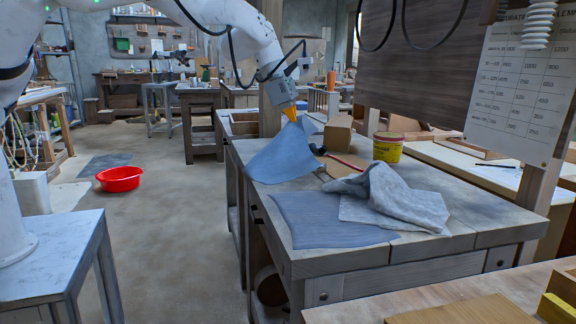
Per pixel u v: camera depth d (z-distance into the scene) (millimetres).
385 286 626
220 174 3258
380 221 591
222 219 2348
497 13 646
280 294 1221
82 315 1464
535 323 420
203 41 6524
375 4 1111
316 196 724
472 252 662
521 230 614
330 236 561
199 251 1957
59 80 5504
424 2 881
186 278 1716
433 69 867
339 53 7072
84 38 5976
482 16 655
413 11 927
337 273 578
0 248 565
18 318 498
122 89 6411
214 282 1687
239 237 1552
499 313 436
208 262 1852
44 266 565
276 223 607
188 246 2008
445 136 1327
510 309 443
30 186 2205
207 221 2317
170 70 4930
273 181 808
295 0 6741
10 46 499
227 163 2016
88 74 6175
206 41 6539
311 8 6877
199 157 3810
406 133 1400
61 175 3195
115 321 847
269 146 858
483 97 723
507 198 877
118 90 6398
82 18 5872
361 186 715
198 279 1709
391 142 919
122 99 6352
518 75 641
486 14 646
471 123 759
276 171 851
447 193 749
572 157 1068
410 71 959
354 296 613
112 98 6002
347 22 6614
